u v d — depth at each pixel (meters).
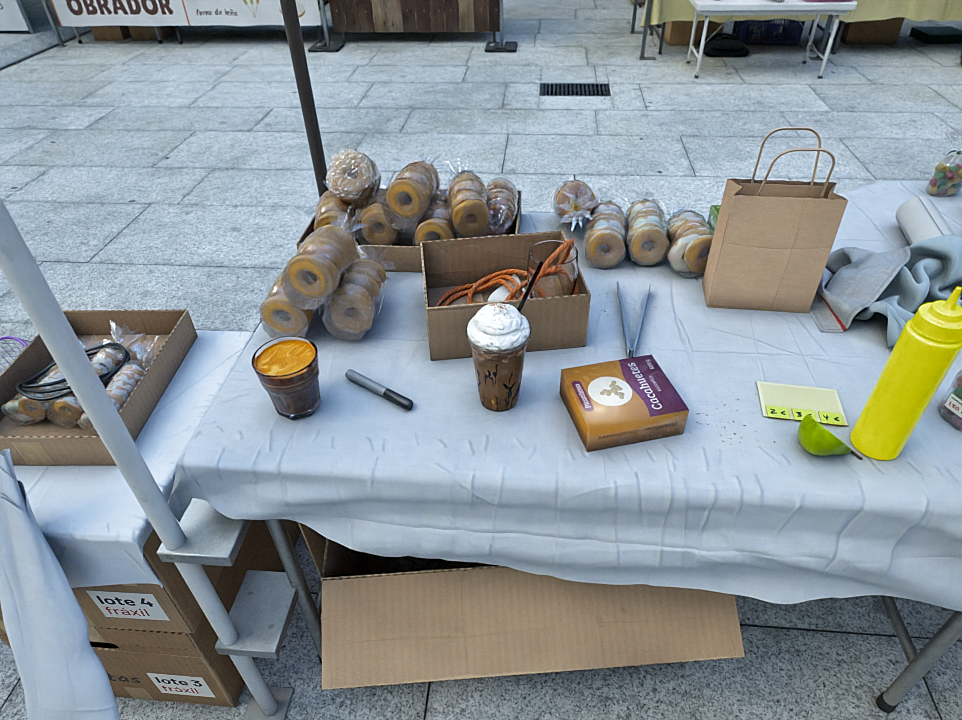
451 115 4.256
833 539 0.887
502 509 0.919
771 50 5.300
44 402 1.123
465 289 1.238
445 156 3.717
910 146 3.678
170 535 0.944
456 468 0.900
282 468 0.911
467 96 4.554
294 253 2.890
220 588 1.290
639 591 1.133
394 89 4.716
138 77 5.107
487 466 0.902
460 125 4.107
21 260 0.648
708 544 0.909
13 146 3.999
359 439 0.948
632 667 1.432
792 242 1.082
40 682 0.994
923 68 4.824
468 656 1.100
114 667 1.302
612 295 1.225
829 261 1.189
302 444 0.943
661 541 0.916
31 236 3.072
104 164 3.740
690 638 1.114
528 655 1.102
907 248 1.154
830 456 0.902
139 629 1.175
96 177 3.598
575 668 1.098
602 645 1.109
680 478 0.878
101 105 4.581
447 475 0.892
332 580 1.127
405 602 1.120
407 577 1.131
